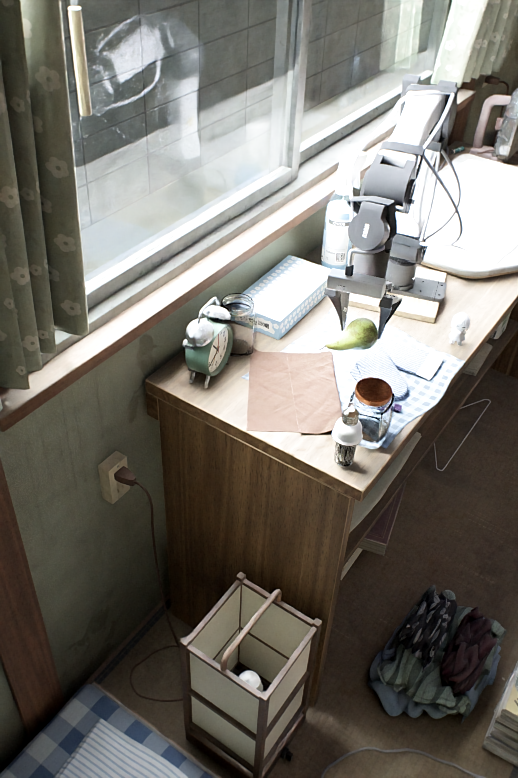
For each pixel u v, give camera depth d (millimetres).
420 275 1662
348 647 1793
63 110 871
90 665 1690
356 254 1231
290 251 1700
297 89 1490
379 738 1629
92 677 1711
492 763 1597
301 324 1528
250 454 1310
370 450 1257
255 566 1497
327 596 1404
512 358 2568
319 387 1371
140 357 1366
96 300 1229
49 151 912
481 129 2159
